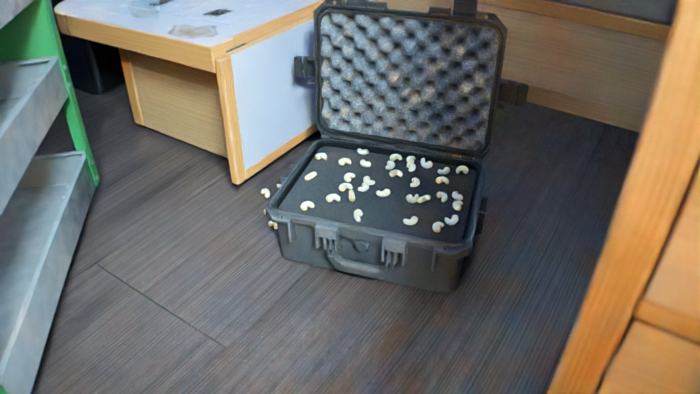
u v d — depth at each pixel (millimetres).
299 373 913
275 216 1059
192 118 1462
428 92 1168
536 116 1682
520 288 1068
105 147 1558
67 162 1235
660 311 432
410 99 1194
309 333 985
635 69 1474
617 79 1519
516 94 1115
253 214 1282
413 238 993
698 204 372
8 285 978
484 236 1204
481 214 1062
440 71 1147
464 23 1057
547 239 1191
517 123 1643
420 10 1781
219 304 1046
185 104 1449
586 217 1253
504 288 1070
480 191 1119
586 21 1483
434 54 1113
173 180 1407
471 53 1112
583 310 480
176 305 1043
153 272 1120
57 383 886
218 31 1197
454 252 965
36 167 1227
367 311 1028
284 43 1268
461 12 1072
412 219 1044
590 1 1472
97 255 1165
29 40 1056
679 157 364
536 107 1735
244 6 1360
